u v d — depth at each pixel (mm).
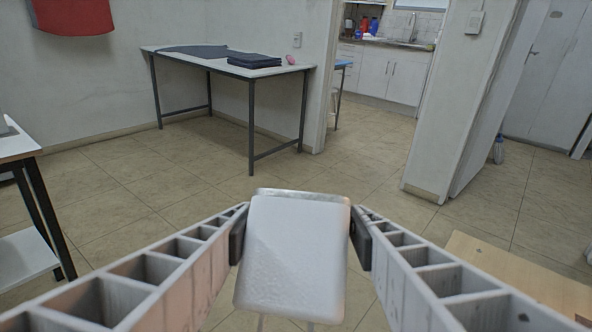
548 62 3092
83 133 2685
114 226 1805
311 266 76
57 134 2536
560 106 3142
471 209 2209
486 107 1983
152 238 1737
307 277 75
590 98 2982
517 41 1854
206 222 78
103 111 2748
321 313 72
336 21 2371
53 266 1104
